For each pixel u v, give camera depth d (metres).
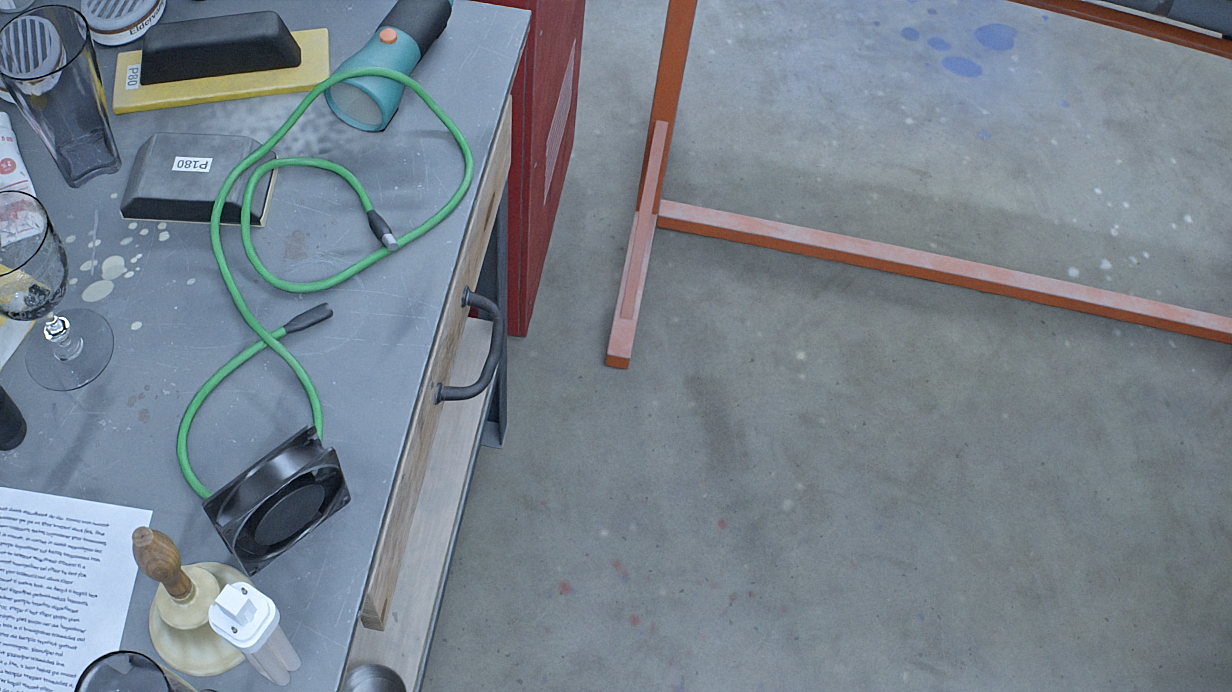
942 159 2.211
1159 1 1.592
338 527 0.810
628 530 1.781
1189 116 2.348
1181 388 1.992
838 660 1.700
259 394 0.856
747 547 1.781
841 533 1.805
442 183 0.968
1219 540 1.844
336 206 0.948
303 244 0.926
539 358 1.919
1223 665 1.730
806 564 1.774
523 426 1.855
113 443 0.826
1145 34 1.746
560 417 1.868
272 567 0.790
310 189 0.954
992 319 2.032
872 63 2.326
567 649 1.679
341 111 0.984
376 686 1.317
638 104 2.215
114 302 0.885
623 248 2.043
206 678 0.746
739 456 1.859
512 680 1.649
